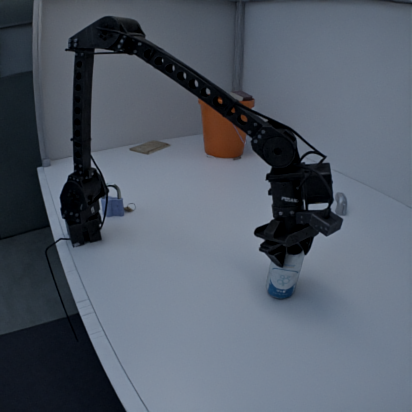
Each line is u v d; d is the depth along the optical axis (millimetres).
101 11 1165
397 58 896
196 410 397
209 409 399
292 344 516
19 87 1818
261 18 1433
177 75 544
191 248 788
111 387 1214
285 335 537
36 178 2198
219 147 1379
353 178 1264
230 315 587
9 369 1180
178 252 771
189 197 1044
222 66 1660
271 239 547
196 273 701
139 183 1137
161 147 1524
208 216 935
